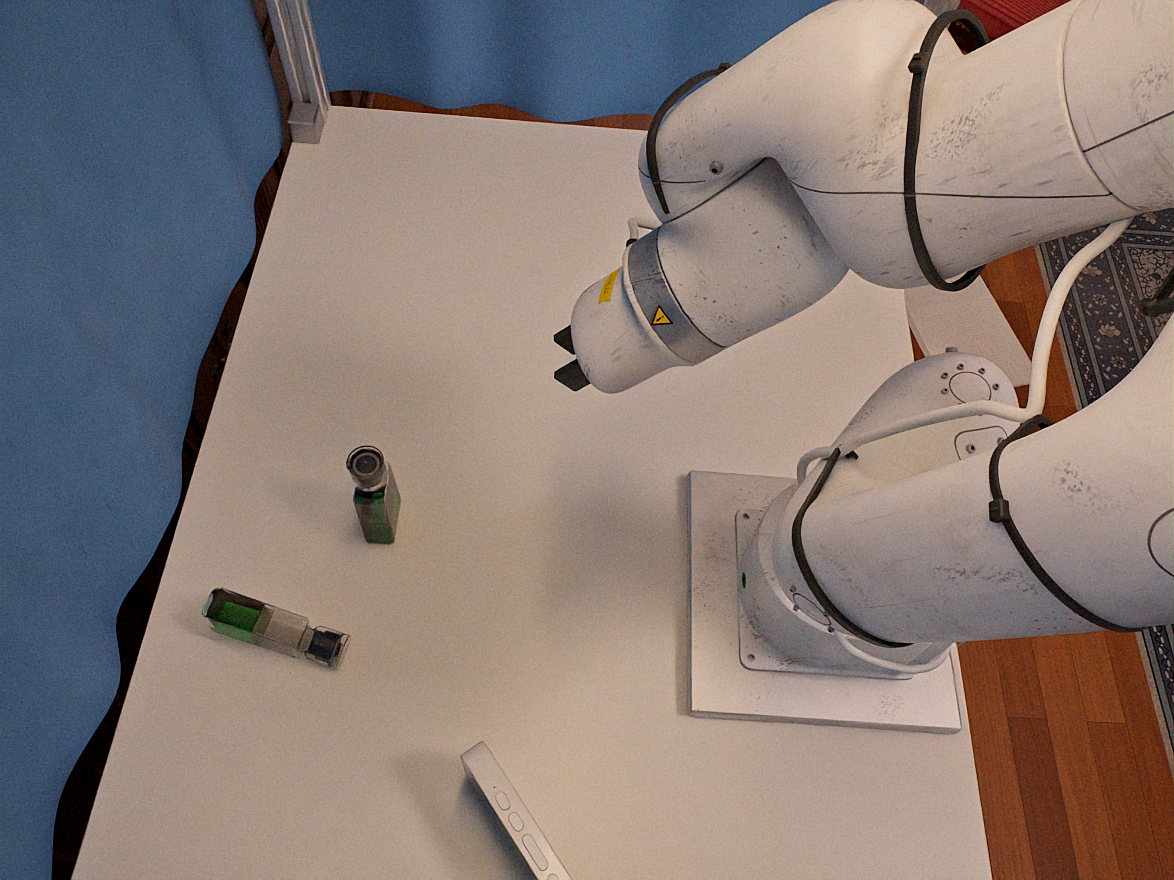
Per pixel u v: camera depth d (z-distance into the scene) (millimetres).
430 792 637
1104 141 298
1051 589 309
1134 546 277
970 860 633
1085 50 297
